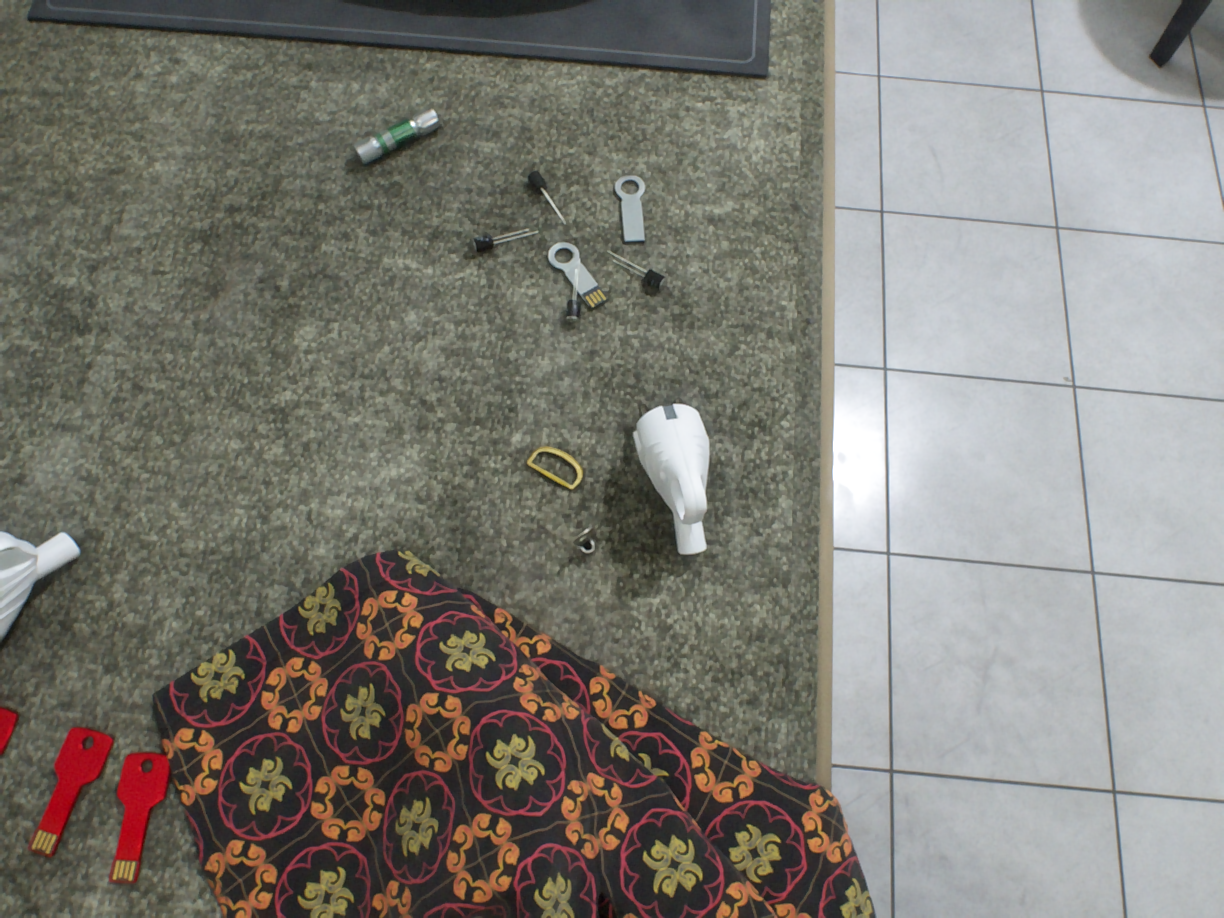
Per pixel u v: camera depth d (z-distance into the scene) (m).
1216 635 1.219
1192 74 1.587
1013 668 1.199
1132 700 1.186
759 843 0.381
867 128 1.528
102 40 0.542
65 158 0.510
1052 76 1.579
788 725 0.402
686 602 0.422
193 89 0.529
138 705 0.401
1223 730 1.173
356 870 0.374
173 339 0.468
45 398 0.455
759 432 0.454
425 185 0.506
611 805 0.364
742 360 0.469
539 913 0.323
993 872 1.107
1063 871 1.108
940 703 1.181
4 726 0.393
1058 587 1.241
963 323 1.392
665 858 0.357
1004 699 1.184
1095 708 1.181
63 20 0.545
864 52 1.591
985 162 1.506
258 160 0.511
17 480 0.439
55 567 0.412
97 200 0.500
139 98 0.526
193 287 0.480
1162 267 1.436
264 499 0.437
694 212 0.502
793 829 0.383
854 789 1.141
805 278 0.488
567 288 0.483
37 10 0.546
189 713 0.397
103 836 0.381
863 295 1.407
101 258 0.486
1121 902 1.096
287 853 0.374
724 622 0.419
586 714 0.383
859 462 1.304
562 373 0.465
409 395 0.459
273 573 0.424
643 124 0.525
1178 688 1.192
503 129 0.522
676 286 0.485
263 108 0.525
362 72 0.536
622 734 0.396
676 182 0.510
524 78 0.536
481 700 0.365
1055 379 1.359
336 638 0.403
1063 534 1.269
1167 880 1.106
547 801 0.346
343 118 0.523
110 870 0.376
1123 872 1.109
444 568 0.426
